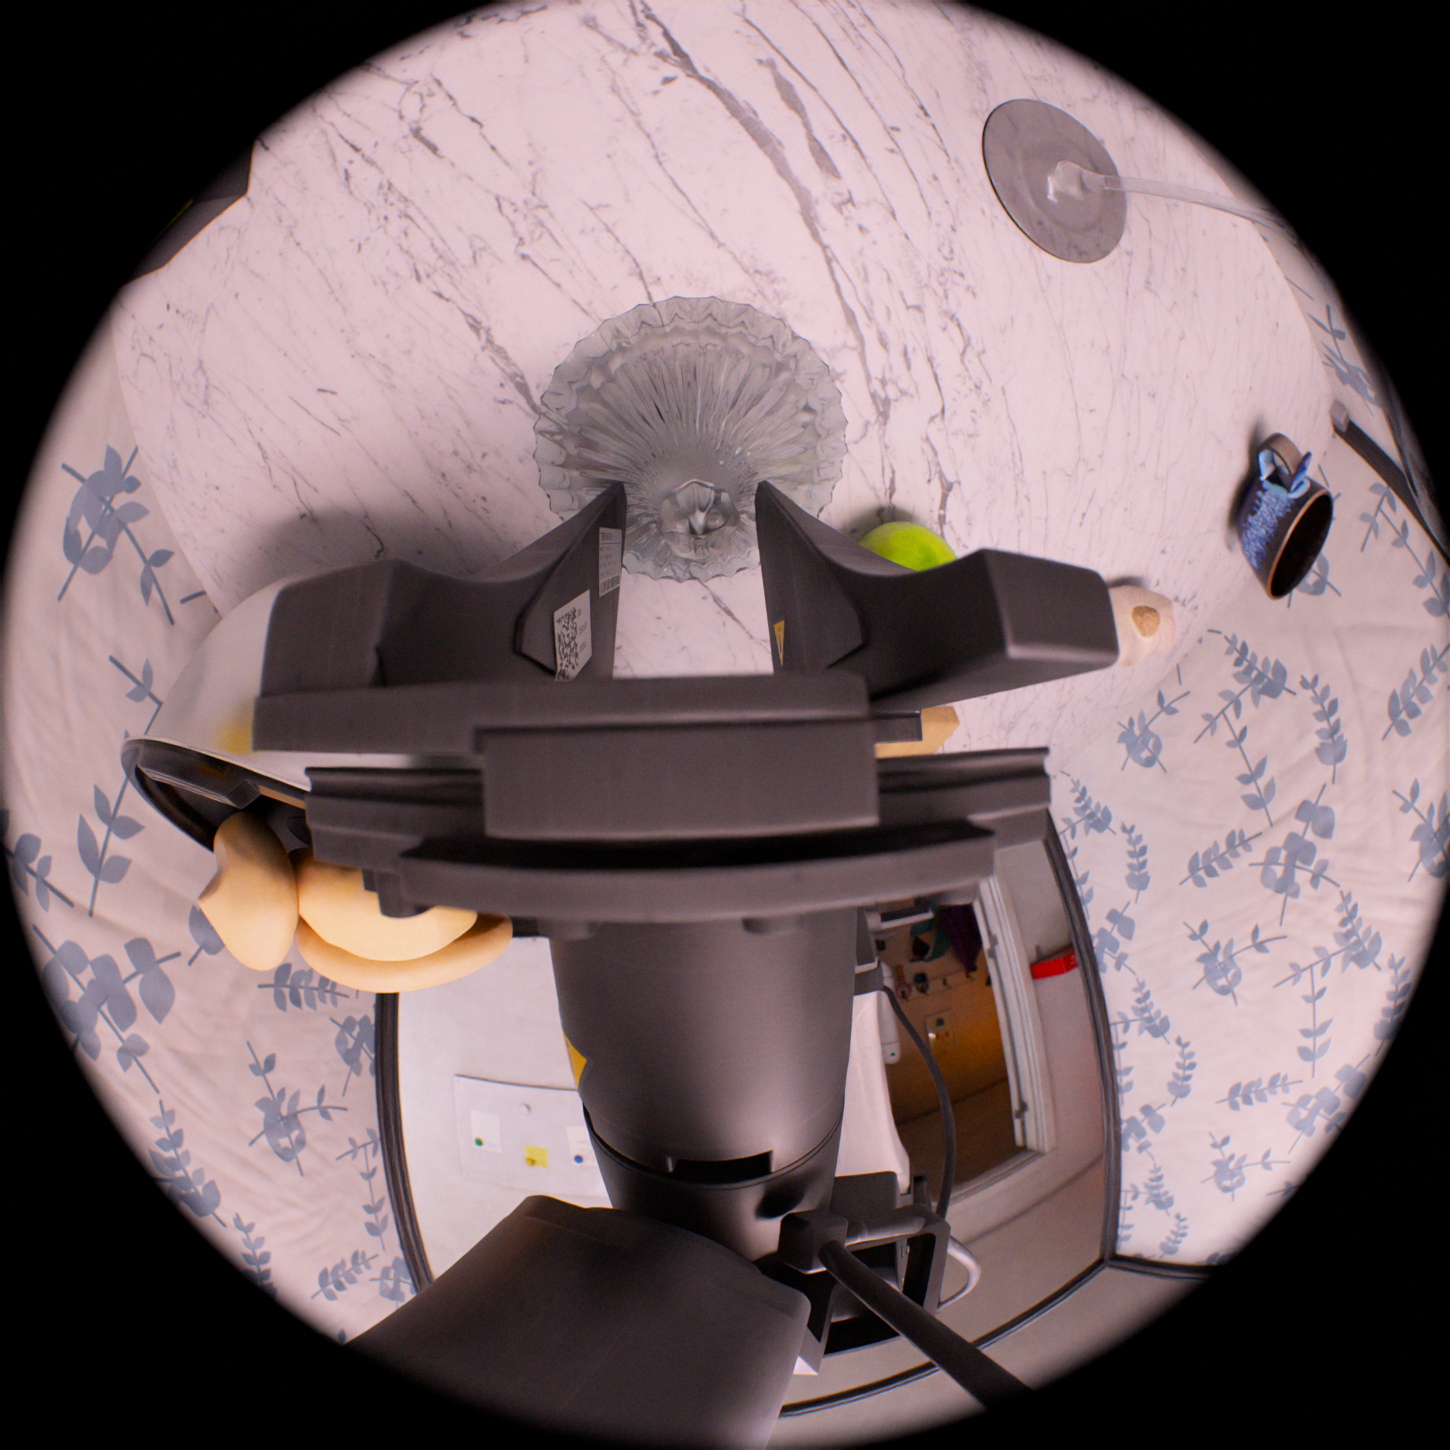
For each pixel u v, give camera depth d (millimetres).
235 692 67
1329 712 117
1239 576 200
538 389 120
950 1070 2269
